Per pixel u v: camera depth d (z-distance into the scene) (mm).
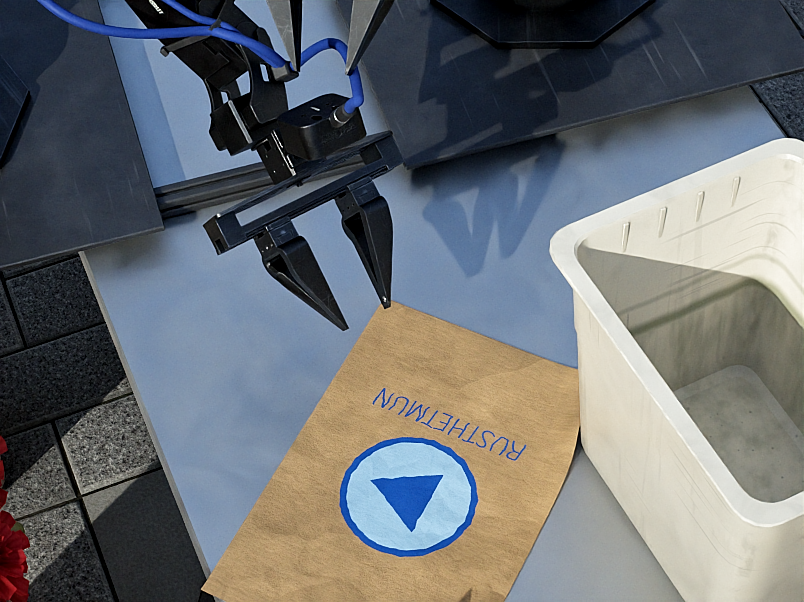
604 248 1201
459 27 1590
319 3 1652
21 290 2118
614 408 1221
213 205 1502
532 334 1415
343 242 1477
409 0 1613
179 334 1424
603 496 1322
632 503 1276
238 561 1296
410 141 1508
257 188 1504
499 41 1565
